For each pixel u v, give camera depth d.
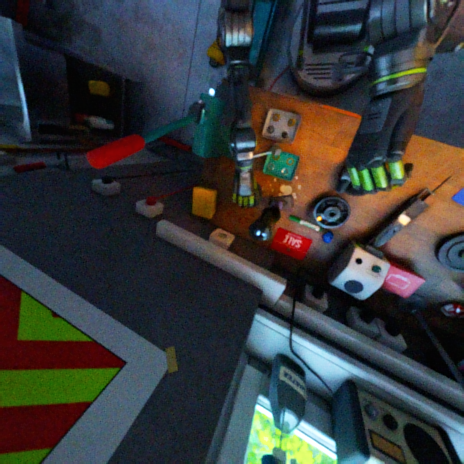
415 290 0.672
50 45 1.174
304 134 0.675
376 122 0.262
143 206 0.801
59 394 0.306
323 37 1.009
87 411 0.299
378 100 0.260
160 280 0.557
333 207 0.679
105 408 0.308
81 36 1.849
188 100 1.707
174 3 1.487
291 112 0.651
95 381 0.332
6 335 0.349
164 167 1.486
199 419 0.330
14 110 1.431
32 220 0.610
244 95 0.543
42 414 0.284
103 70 1.675
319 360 0.571
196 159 1.878
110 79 1.682
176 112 1.784
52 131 1.624
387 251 0.712
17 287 0.425
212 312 0.517
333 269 0.751
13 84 1.485
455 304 0.685
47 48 1.197
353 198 0.691
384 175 0.273
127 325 0.426
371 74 0.262
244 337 0.483
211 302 0.544
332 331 0.608
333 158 0.670
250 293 0.618
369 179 0.293
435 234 0.644
